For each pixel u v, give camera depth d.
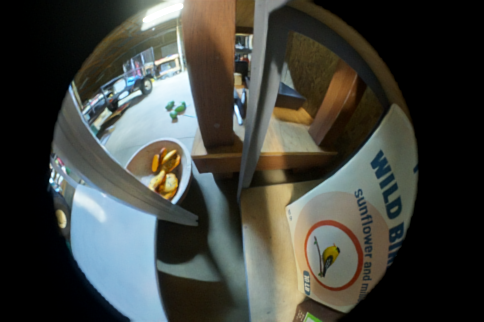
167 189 0.378
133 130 0.760
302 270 0.181
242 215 0.322
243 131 0.354
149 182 0.454
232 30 0.076
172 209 0.209
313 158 0.351
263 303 0.148
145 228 0.168
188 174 0.377
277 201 0.346
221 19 0.054
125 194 0.087
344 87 0.143
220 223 0.394
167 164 0.437
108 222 0.147
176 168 0.487
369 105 0.131
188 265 0.289
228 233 0.373
